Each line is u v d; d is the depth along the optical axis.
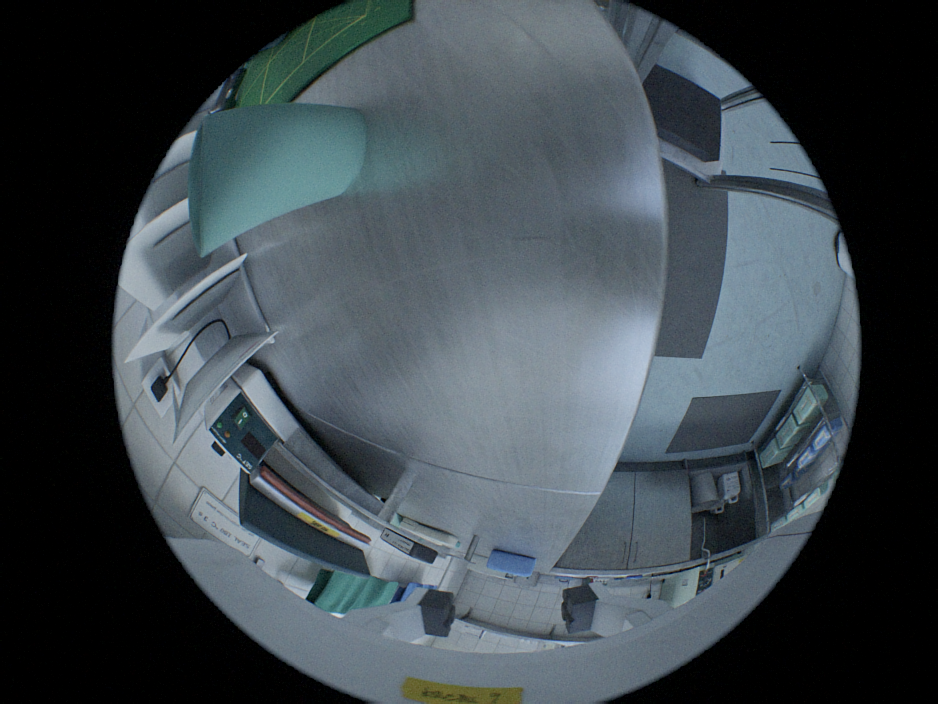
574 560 0.967
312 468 0.274
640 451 1.376
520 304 0.071
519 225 0.057
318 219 0.073
